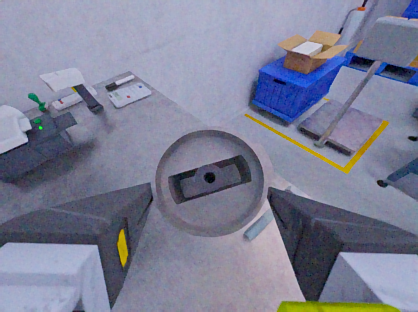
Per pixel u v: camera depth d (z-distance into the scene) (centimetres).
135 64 82.9
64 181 44.2
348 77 197.7
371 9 234.4
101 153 49.4
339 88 185.6
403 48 73.7
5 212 39.9
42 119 49.1
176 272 30.5
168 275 30.3
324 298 5.2
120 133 54.2
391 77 192.0
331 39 128.7
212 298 28.0
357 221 5.9
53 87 49.7
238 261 30.9
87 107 62.4
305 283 6.1
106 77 78.3
